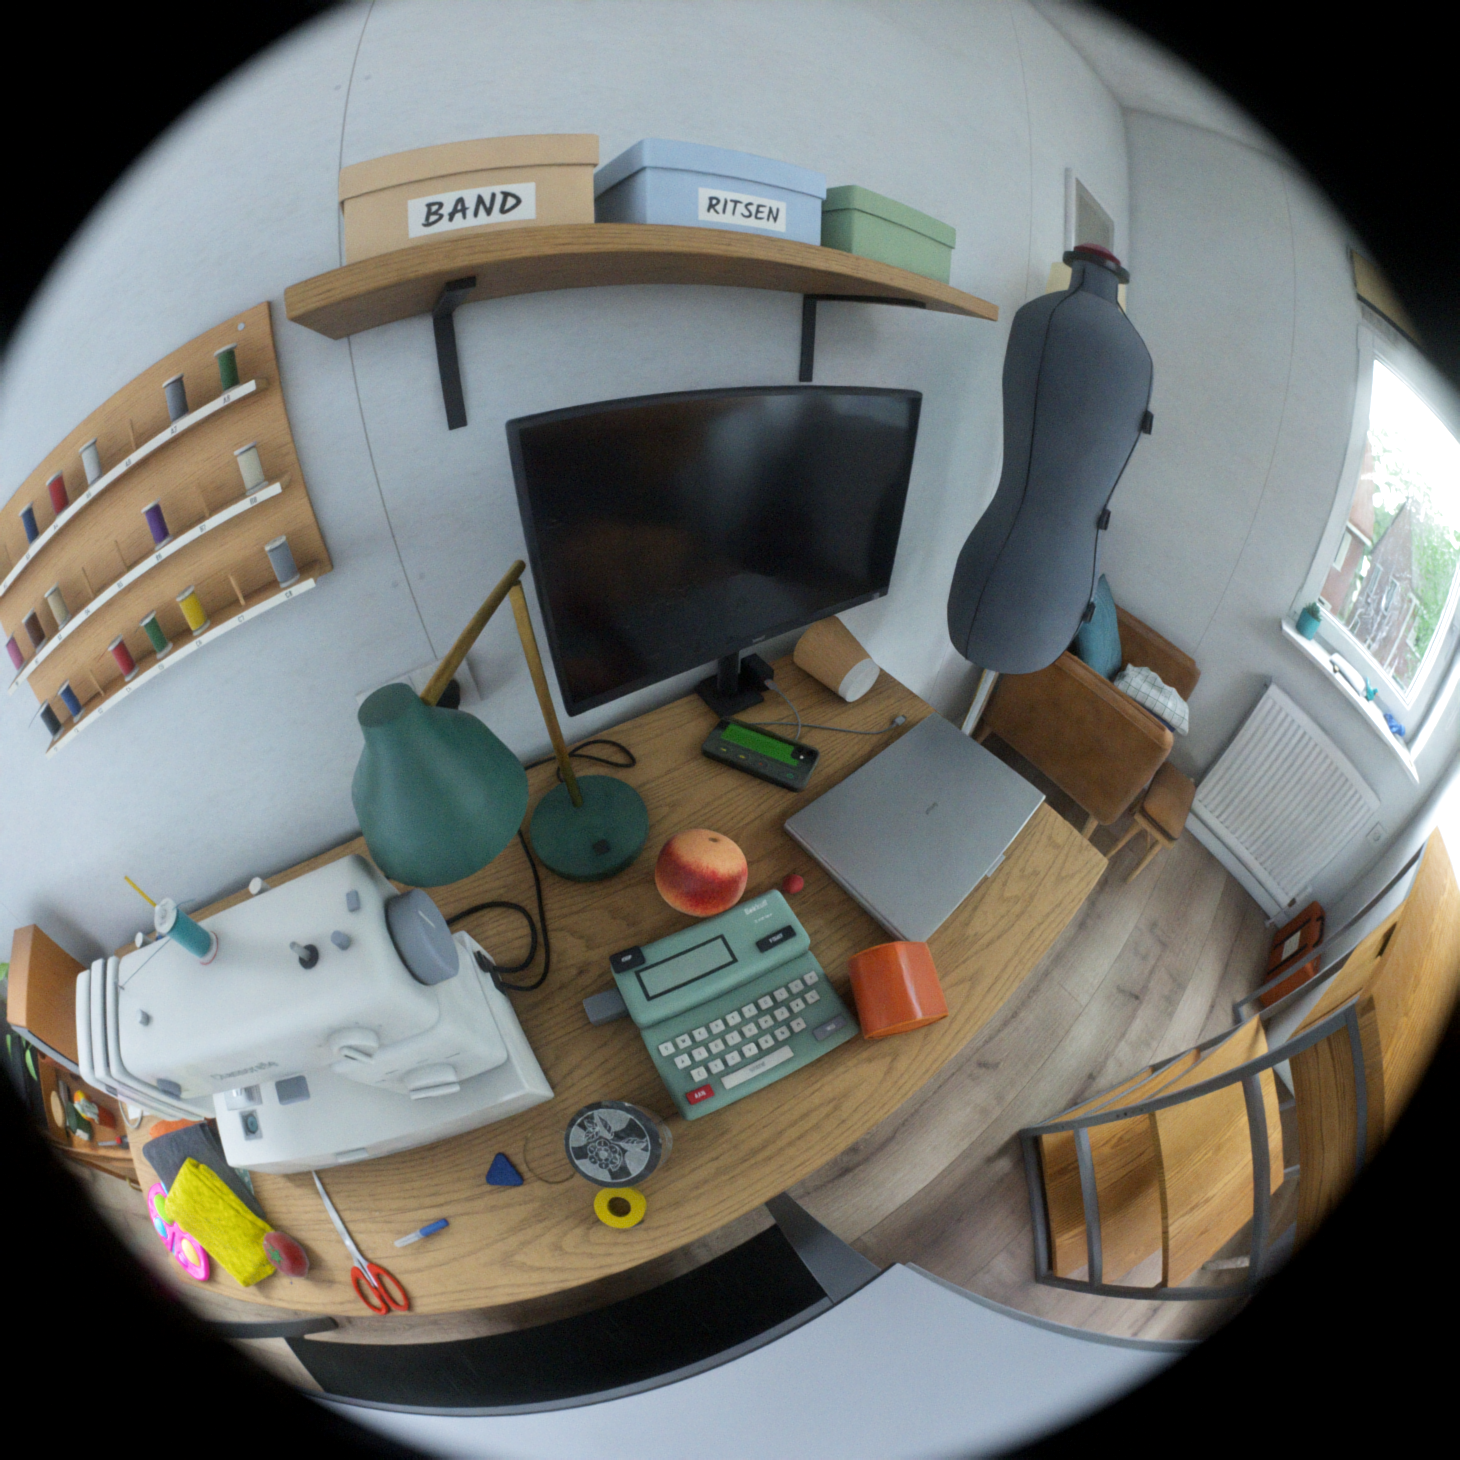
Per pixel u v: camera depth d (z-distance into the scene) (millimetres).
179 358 166
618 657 510
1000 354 743
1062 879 525
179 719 351
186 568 285
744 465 451
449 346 347
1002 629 685
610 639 491
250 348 218
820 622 761
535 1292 199
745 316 489
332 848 591
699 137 295
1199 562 1072
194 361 182
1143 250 657
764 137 316
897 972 389
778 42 192
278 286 202
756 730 714
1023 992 1037
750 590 558
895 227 315
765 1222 674
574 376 443
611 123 248
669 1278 559
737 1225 670
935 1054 391
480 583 530
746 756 678
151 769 339
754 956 437
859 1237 623
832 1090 375
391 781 230
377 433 363
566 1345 302
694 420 394
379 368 324
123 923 343
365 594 450
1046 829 585
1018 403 509
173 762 362
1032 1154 682
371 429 357
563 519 388
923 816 583
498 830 268
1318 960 563
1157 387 934
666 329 457
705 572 507
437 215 166
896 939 484
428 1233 221
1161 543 1183
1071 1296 307
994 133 358
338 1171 245
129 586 238
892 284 318
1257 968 844
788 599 602
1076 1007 971
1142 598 1328
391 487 405
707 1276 462
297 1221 170
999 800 596
